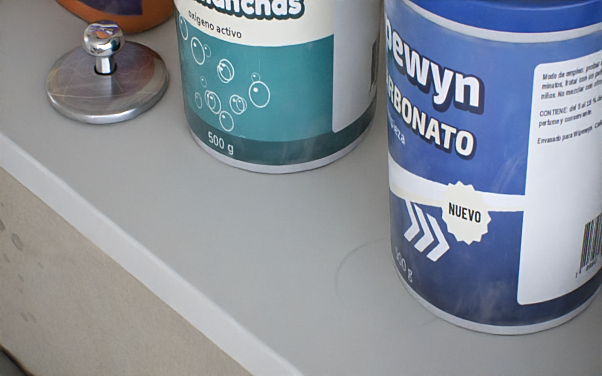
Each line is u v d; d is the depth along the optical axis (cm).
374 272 62.6
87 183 67.6
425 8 53.3
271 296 61.7
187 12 65.8
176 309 63.7
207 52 65.7
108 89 71.6
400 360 58.7
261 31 63.9
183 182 67.5
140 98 71.3
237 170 68.0
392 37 56.7
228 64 65.3
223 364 105.5
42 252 121.0
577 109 54.5
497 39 52.8
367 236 64.4
